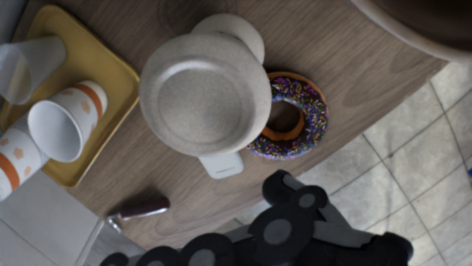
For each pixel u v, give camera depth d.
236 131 0.155
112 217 0.455
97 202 0.458
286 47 0.296
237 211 0.428
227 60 0.135
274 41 0.294
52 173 0.420
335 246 0.053
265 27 0.287
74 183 0.424
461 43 0.165
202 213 0.438
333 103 0.323
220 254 0.064
